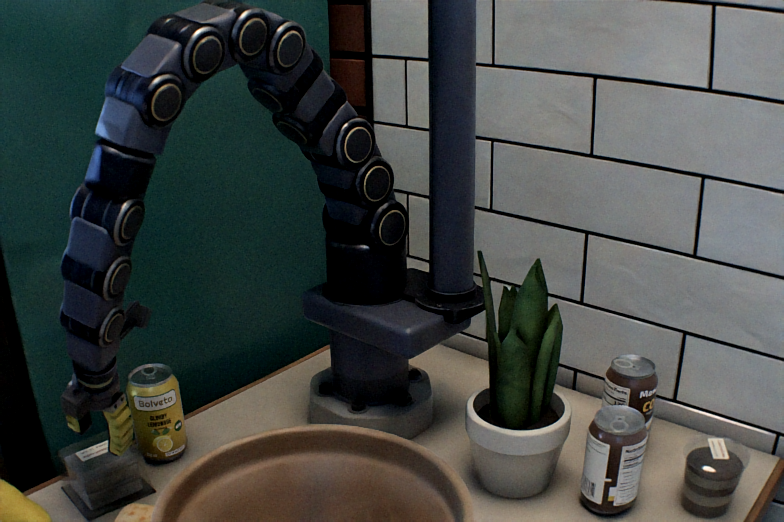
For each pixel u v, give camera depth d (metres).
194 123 1.025
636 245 0.979
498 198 1.099
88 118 0.902
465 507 0.667
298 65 0.773
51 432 0.949
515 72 1.021
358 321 0.921
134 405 0.912
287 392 1.111
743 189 0.860
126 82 0.636
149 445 0.927
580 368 1.086
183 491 0.710
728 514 0.812
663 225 0.944
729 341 0.923
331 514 0.785
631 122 0.933
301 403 1.082
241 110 1.081
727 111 0.847
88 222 0.655
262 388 1.122
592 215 1.008
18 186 0.850
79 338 0.712
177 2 0.958
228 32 0.675
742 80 0.824
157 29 0.658
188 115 1.015
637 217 0.965
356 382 0.979
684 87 0.877
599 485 0.816
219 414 1.055
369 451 0.789
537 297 0.807
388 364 0.974
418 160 1.174
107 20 0.888
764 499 0.829
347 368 0.978
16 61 0.811
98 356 0.719
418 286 0.969
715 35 0.829
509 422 0.855
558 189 1.030
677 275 0.949
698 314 0.943
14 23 0.796
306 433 0.792
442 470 0.724
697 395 0.975
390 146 1.202
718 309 0.923
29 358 0.906
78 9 0.854
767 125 0.819
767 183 0.838
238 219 1.121
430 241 0.916
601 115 0.958
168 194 1.019
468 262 0.913
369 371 0.971
